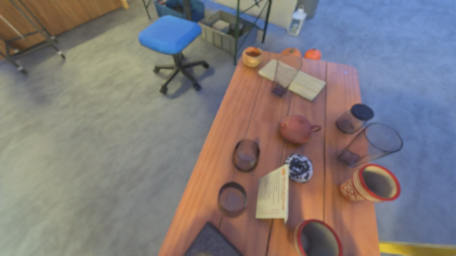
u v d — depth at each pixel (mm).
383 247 732
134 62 2040
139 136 1489
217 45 2098
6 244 1099
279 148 556
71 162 1385
